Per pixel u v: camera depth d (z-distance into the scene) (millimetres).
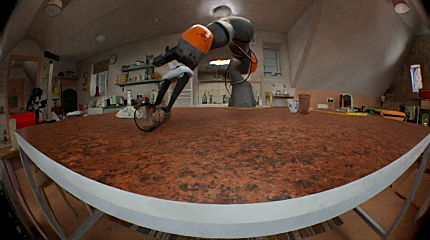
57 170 94
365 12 850
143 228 760
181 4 1420
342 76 1874
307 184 97
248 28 702
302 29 1563
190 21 1894
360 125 315
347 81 1937
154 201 87
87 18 1132
